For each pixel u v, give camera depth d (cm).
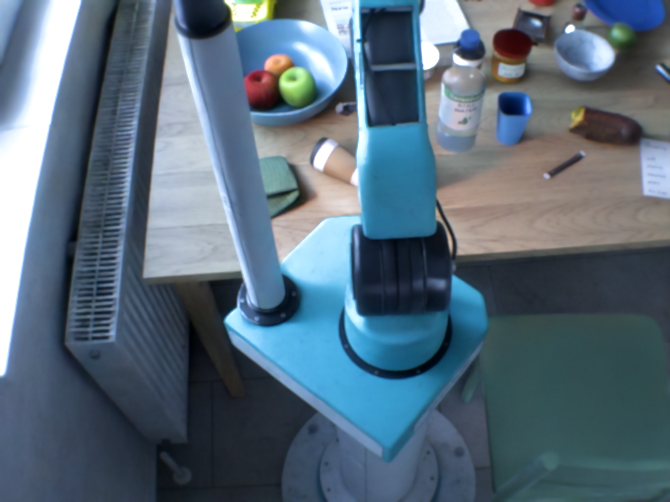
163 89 155.7
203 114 72.1
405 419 100.1
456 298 109.7
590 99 152.2
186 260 133.2
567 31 160.3
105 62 170.6
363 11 85.7
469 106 132.5
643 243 134.4
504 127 140.4
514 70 150.1
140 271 147.2
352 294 99.3
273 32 155.5
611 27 157.9
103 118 152.1
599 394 148.4
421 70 86.0
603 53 154.4
